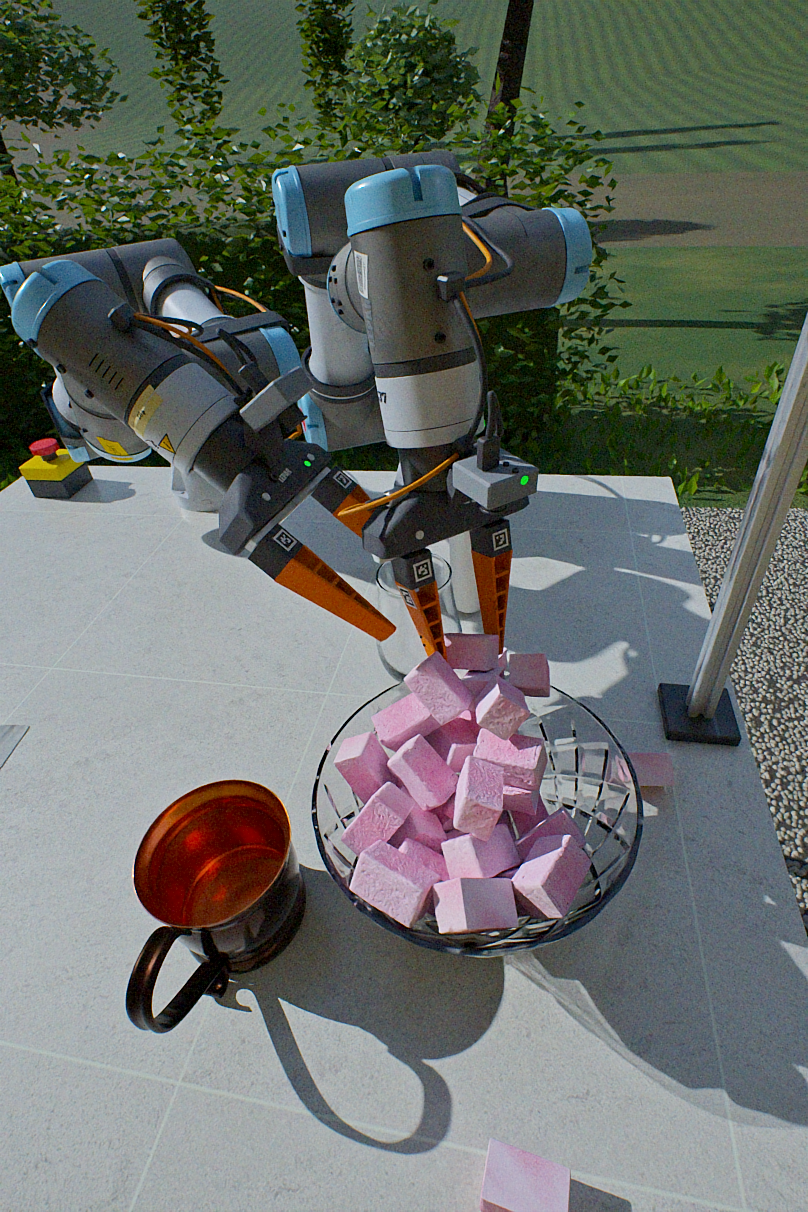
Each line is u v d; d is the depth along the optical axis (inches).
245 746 22.22
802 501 95.78
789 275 226.07
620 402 131.22
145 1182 13.18
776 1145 12.90
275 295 107.18
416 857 14.28
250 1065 14.68
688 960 15.75
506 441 120.39
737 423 119.07
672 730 20.81
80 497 38.65
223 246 103.64
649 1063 14.15
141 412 15.13
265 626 27.42
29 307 14.48
